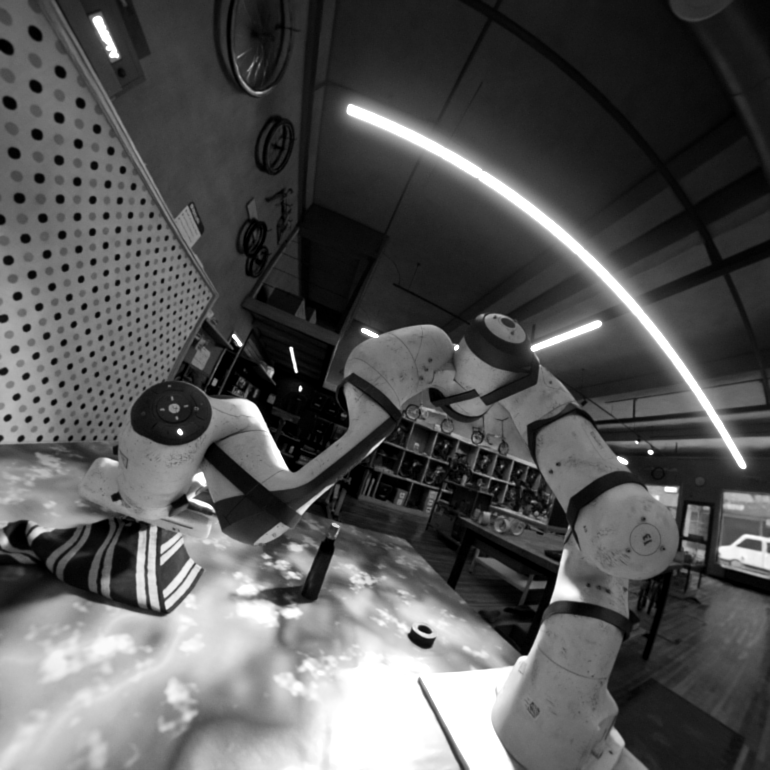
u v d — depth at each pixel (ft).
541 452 1.126
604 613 0.666
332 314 20.410
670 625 5.061
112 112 0.856
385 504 17.981
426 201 8.890
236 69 2.530
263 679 0.689
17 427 1.045
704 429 14.009
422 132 6.304
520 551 3.521
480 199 7.985
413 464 19.345
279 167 5.855
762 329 5.773
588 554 0.770
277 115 4.629
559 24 2.641
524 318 11.964
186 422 0.607
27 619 0.377
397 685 0.866
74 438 1.634
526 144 5.535
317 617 1.263
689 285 5.256
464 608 1.862
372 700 0.745
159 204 1.670
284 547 2.062
